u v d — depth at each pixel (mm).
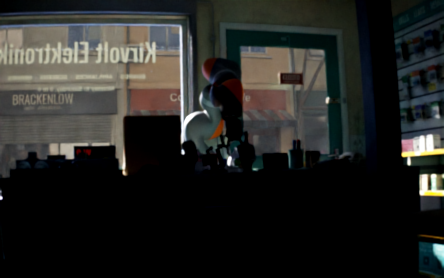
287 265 2284
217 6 4314
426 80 3833
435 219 529
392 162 589
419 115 3809
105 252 2335
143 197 2145
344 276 2137
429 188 3481
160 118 2294
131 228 2372
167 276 1956
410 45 4025
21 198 2150
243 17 4364
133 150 2253
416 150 3676
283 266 2004
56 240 2283
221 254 2468
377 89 590
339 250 2386
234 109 2480
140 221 2328
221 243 2471
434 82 3688
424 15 3763
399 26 4125
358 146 4549
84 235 2316
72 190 2317
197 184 1921
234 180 1958
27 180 1771
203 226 1914
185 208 1902
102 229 2339
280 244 2007
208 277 2355
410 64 4043
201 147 3082
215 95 2495
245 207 1957
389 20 602
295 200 2008
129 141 2250
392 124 592
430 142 3446
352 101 4564
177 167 1982
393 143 591
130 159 2247
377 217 585
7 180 1752
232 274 2411
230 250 2480
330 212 2042
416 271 2155
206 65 2823
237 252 2488
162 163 2147
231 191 1948
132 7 4037
